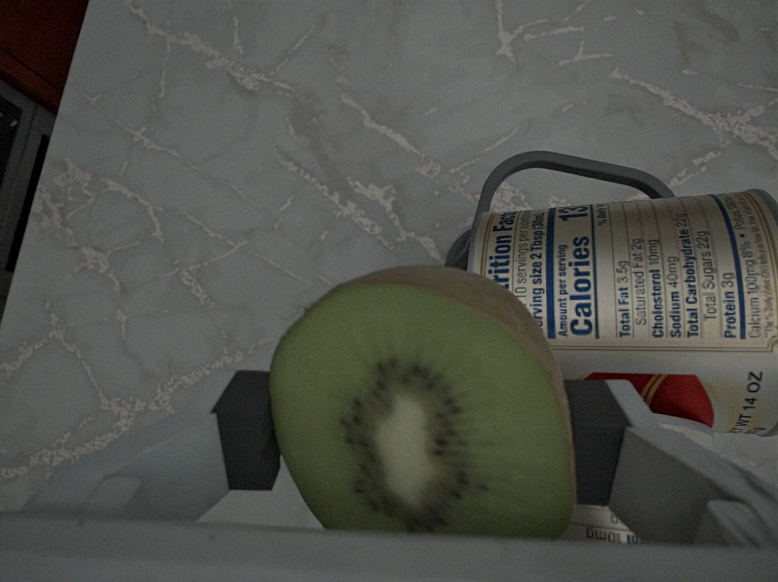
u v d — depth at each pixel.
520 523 0.077
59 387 0.415
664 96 0.386
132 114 0.455
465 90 0.411
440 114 0.410
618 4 0.405
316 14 0.446
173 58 0.460
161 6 0.473
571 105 0.395
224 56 0.452
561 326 0.148
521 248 0.159
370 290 0.072
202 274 0.415
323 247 0.404
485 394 0.071
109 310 0.421
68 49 0.604
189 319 0.409
